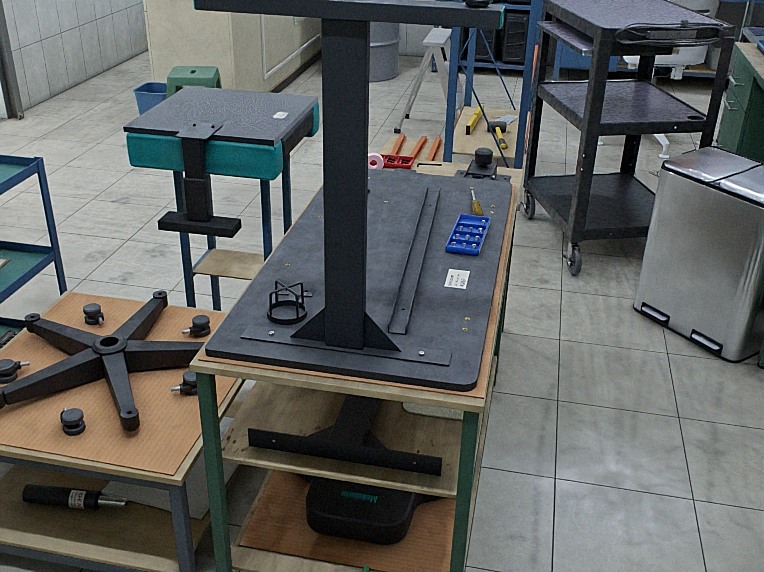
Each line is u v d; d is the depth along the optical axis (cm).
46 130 522.2
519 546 224.3
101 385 213.6
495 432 267.1
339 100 144.6
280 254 207.0
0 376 213.3
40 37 564.7
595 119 333.7
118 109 564.4
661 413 277.8
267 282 194.0
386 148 499.0
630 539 227.5
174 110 268.2
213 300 318.3
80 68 617.4
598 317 332.7
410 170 277.0
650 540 227.3
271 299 176.3
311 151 498.5
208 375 168.9
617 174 420.8
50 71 580.7
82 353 213.8
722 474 251.7
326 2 136.1
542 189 400.8
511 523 231.8
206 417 174.4
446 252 210.0
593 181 411.5
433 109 580.2
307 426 193.4
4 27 513.1
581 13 345.0
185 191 252.3
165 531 213.0
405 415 197.9
